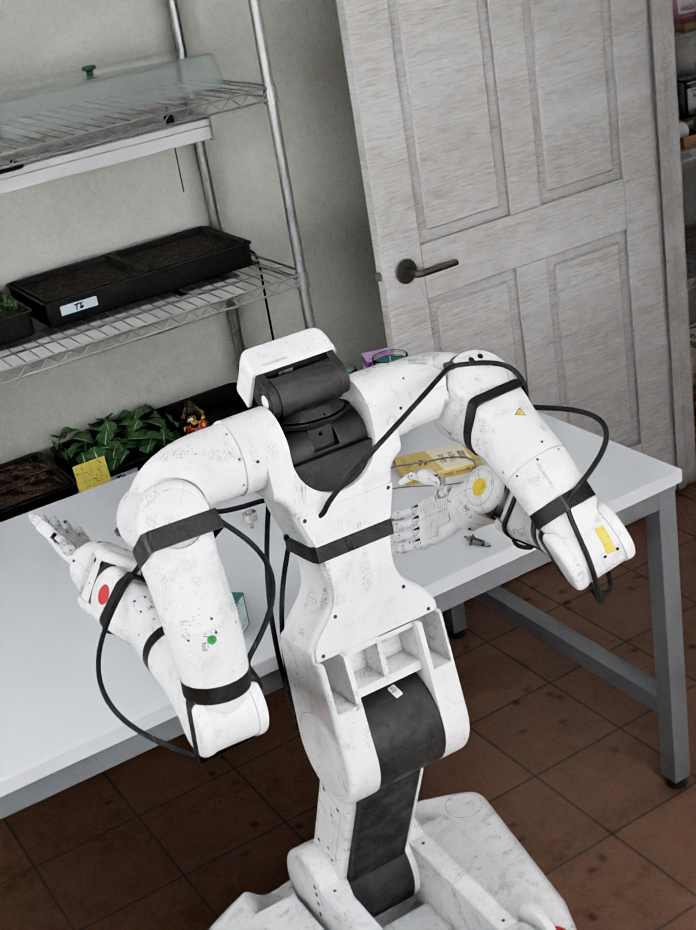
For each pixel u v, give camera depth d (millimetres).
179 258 3212
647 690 2761
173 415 3548
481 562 2304
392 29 3024
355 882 2079
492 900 1981
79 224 3308
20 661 2234
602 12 3324
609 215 3513
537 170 3345
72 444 3322
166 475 1613
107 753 2029
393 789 1934
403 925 2105
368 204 3138
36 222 3249
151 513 1590
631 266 3605
